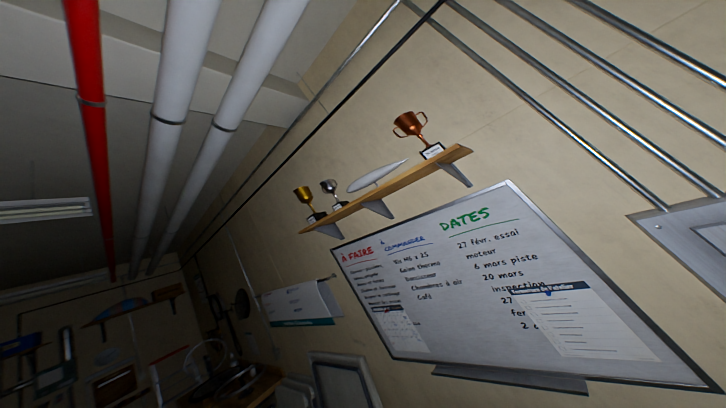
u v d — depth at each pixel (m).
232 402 1.802
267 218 1.825
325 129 1.269
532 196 0.702
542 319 0.709
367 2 1.002
